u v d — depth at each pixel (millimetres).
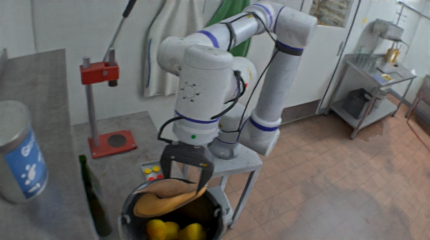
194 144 563
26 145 295
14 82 551
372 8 2780
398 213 2246
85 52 1506
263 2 1032
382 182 2623
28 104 497
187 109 524
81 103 1699
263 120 1256
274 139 1302
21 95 516
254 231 1977
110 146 1251
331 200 2338
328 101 3515
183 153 596
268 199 2267
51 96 536
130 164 1204
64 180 373
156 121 2163
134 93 1891
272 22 1017
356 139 3238
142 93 1929
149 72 1790
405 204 2359
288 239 1944
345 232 2035
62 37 1363
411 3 3316
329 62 2957
